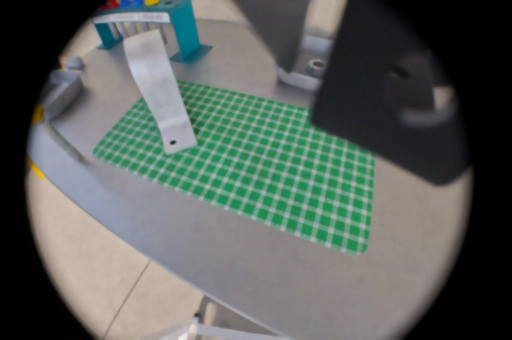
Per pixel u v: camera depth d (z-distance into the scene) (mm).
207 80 387
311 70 377
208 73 400
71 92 365
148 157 290
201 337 844
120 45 505
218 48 457
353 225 230
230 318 887
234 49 451
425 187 254
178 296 938
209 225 237
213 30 516
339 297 193
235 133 310
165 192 261
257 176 268
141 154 293
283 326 181
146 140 307
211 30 516
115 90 386
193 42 432
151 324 868
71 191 264
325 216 237
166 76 246
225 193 256
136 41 224
